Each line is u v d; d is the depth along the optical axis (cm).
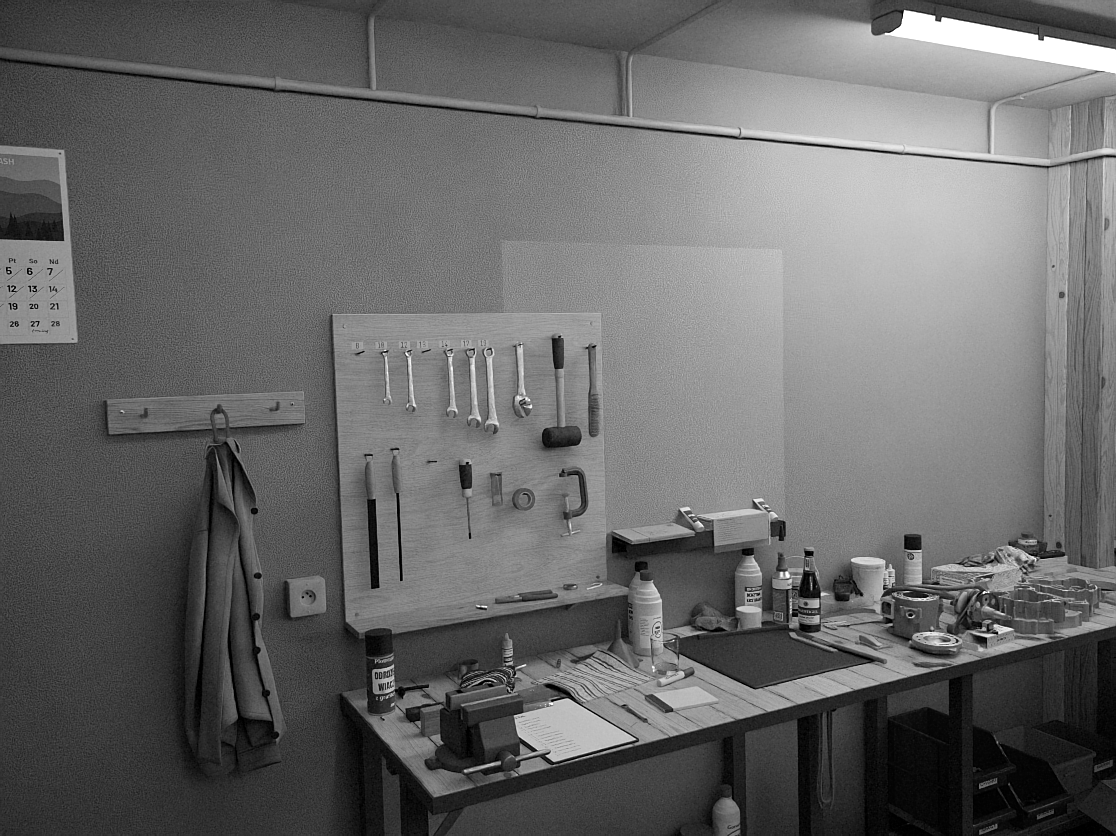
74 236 212.3
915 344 336.9
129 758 223.3
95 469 216.7
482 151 256.5
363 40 240.0
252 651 219.5
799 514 315.9
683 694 235.4
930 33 246.4
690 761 300.0
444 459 254.1
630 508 284.6
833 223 316.1
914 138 331.3
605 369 278.1
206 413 225.2
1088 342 354.7
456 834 263.5
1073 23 264.3
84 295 213.8
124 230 216.9
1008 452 362.9
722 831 292.2
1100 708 359.6
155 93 218.5
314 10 234.1
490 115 257.1
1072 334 360.0
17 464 209.5
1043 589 300.5
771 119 301.8
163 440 223.0
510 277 262.3
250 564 220.2
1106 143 346.5
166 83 219.5
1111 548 360.2
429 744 211.5
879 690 241.8
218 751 213.0
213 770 224.0
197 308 225.0
